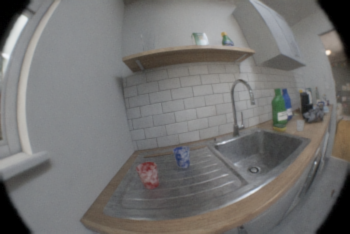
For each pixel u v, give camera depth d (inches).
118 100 23.73
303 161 5.79
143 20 26.29
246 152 23.37
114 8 17.62
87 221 4.58
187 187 11.39
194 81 28.02
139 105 27.71
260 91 29.18
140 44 26.91
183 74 27.78
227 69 28.24
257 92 29.12
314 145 6.01
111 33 19.18
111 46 20.09
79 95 10.55
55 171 4.68
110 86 20.13
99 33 13.90
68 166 6.68
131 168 17.74
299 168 5.48
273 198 4.82
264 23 15.98
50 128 5.40
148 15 26.21
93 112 13.63
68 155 7.19
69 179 6.11
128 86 27.31
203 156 19.02
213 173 13.12
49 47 3.95
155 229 5.49
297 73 30.32
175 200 9.39
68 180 5.91
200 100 28.37
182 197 9.73
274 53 18.37
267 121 29.51
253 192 6.95
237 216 5.14
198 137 28.90
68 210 3.78
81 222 4.13
